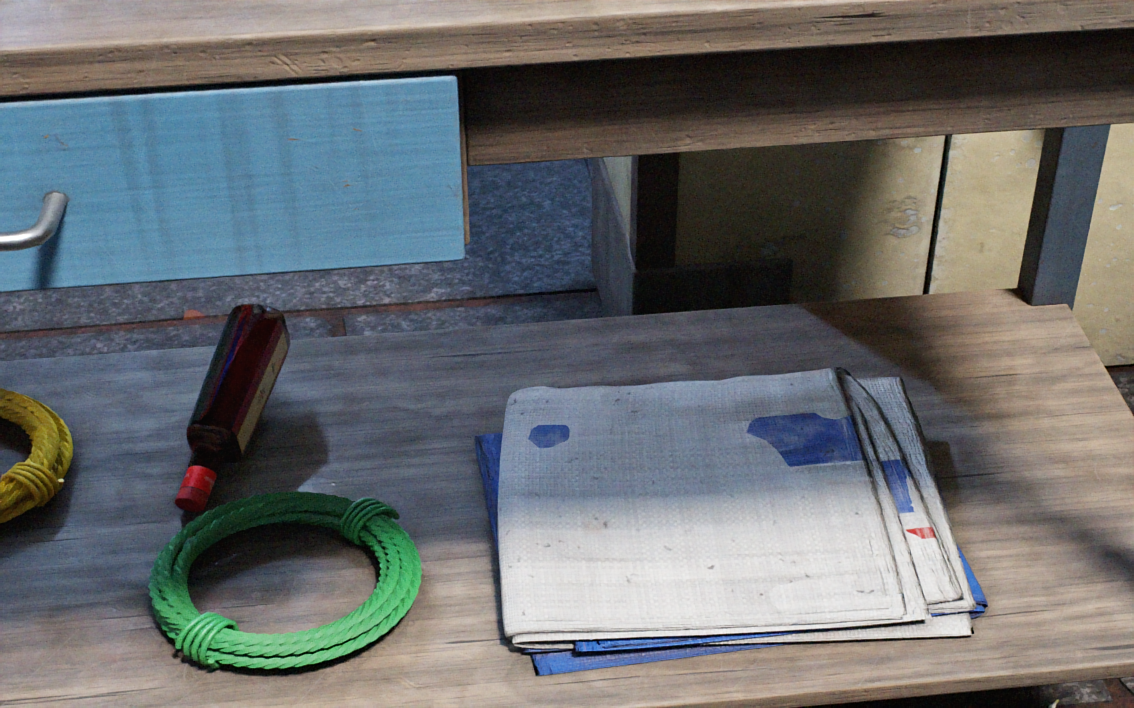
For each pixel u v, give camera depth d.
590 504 1.460
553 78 1.007
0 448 1.552
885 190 1.834
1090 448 1.551
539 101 1.015
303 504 1.463
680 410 1.511
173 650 1.384
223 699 1.349
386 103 0.982
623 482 1.474
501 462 1.487
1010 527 1.481
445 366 1.632
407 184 1.014
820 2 0.974
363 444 1.555
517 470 1.476
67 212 1.001
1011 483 1.519
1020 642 1.389
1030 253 1.681
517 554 1.421
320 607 1.417
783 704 1.360
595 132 1.031
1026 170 1.838
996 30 0.996
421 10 0.966
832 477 1.476
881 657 1.378
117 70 0.951
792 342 1.657
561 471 1.477
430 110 0.988
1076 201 1.628
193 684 1.359
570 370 1.628
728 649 1.382
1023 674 1.369
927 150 1.810
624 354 1.644
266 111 0.977
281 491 1.513
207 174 0.996
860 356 1.642
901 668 1.370
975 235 1.880
